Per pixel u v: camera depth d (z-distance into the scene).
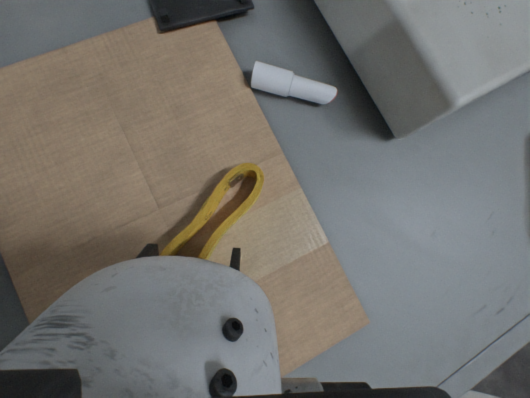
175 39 0.175
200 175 0.164
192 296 0.058
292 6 0.193
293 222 0.166
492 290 0.179
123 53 0.169
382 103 0.172
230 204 0.163
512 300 0.180
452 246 0.181
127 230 0.155
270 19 0.190
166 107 0.168
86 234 0.152
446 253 0.179
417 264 0.176
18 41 0.168
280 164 0.171
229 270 0.075
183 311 0.053
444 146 0.191
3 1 0.170
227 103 0.173
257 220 0.164
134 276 0.061
